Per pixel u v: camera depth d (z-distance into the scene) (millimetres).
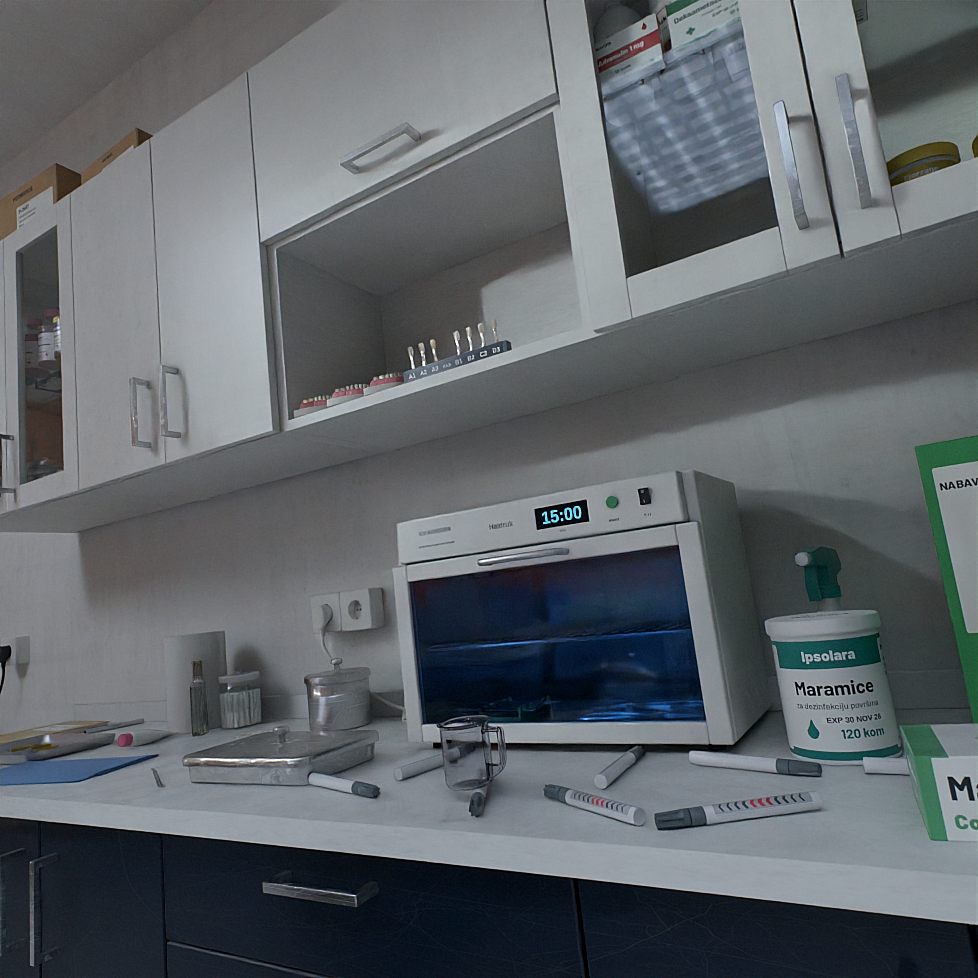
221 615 1770
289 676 1634
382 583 1512
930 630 997
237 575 1750
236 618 1741
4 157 2488
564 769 864
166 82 2055
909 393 1031
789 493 1105
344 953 771
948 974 497
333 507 1601
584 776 822
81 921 1023
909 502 1021
